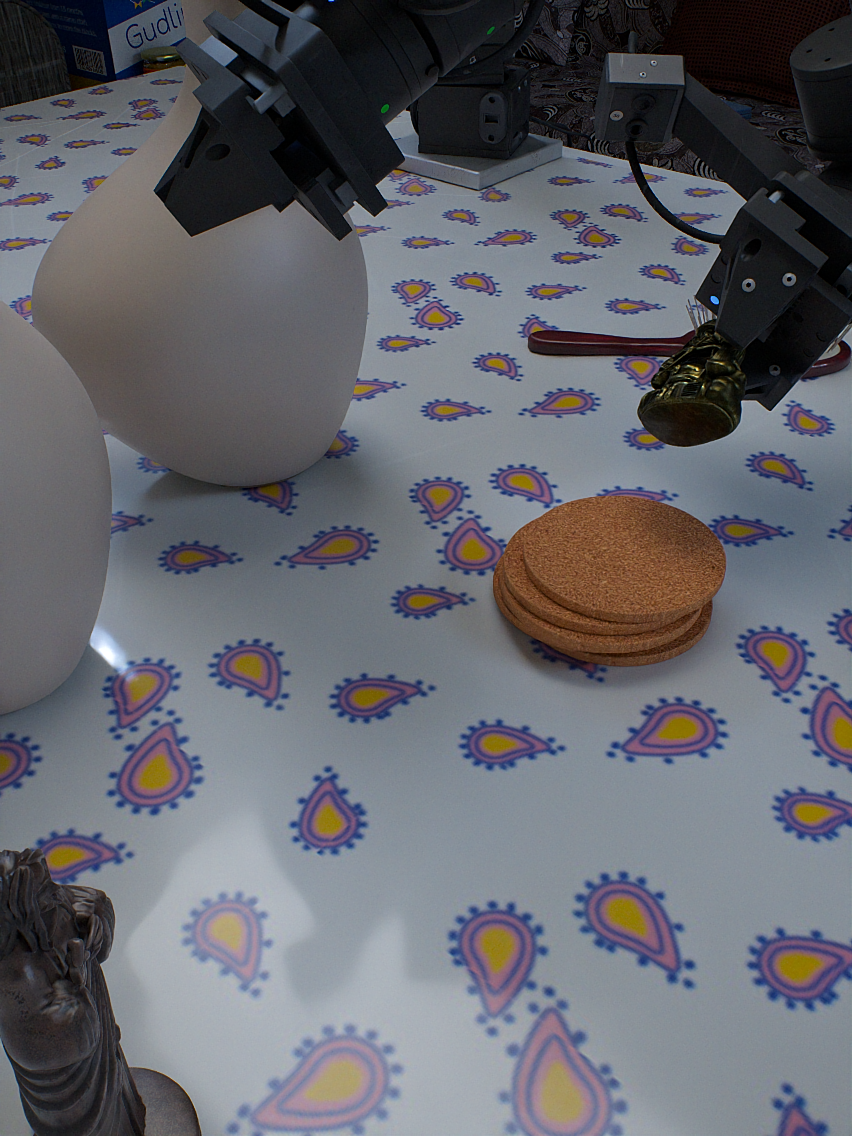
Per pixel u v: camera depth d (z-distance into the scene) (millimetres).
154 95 1418
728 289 512
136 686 531
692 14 2639
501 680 530
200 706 519
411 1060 379
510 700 519
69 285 562
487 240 991
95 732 507
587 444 704
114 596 587
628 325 844
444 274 930
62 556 455
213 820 464
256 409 592
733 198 1069
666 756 489
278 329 569
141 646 554
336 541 624
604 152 2530
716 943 413
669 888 433
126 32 2178
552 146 1160
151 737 503
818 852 446
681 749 492
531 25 479
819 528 626
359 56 437
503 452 698
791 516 636
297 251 567
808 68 528
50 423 439
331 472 683
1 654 463
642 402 546
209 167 436
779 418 727
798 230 506
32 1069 274
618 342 800
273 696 524
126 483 676
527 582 542
